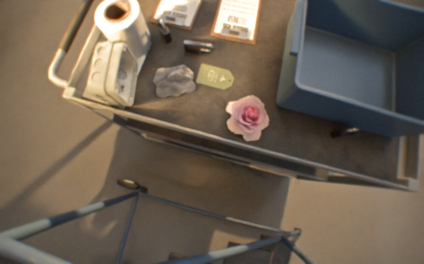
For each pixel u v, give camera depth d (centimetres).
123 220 127.6
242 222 113.8
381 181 44.9
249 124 47.1
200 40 52.0
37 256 32.1
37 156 136.0
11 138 138.8
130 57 50.9
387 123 41.4
